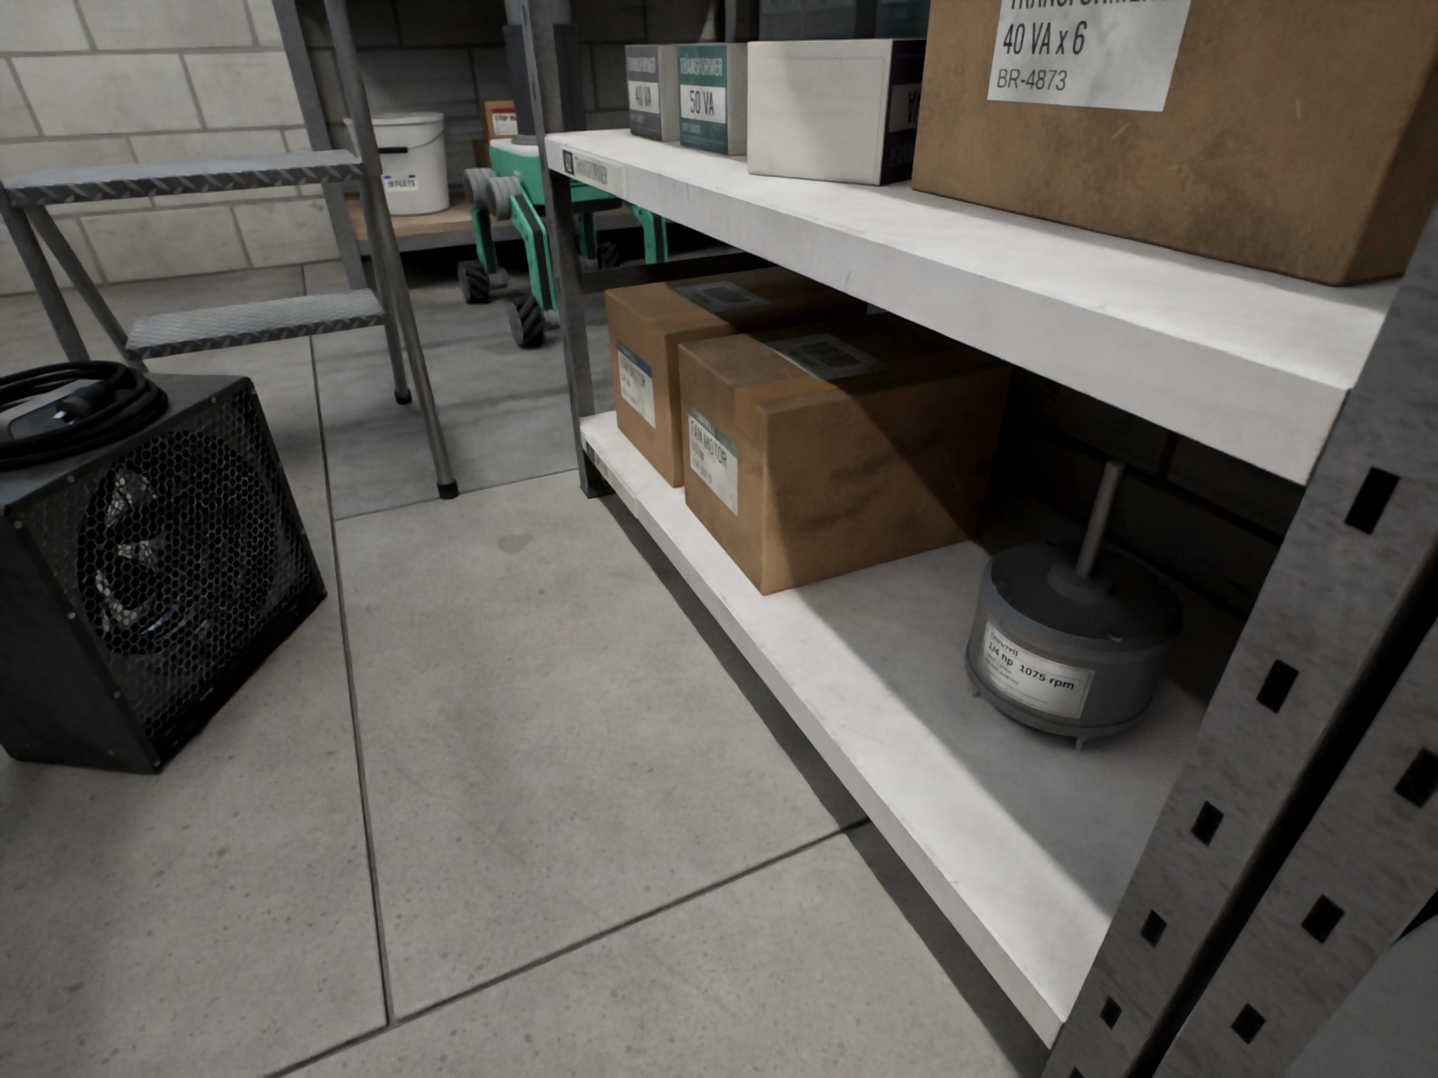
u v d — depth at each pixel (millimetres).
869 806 596
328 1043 551
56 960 606
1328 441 245
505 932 618
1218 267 355
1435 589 245
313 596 975
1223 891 320
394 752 779
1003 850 535
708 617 953
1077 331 317
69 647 671
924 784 584
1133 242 401
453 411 1511
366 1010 570
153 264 2416
